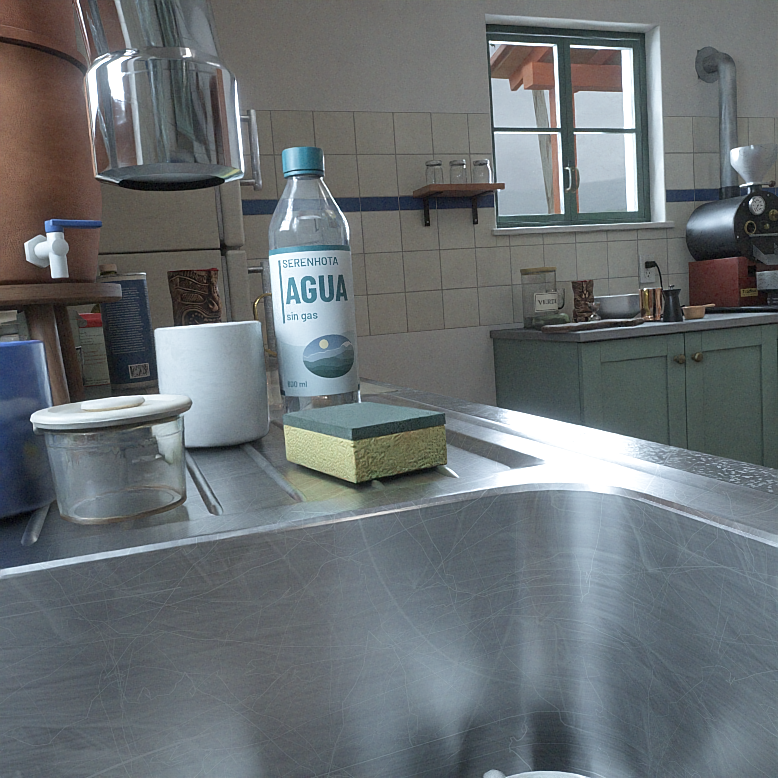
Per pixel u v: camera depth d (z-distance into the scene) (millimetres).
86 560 318
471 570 375
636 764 360
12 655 307
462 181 2884
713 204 3108
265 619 341
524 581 383
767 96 3339
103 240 1776
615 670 369
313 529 348
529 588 384
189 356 562
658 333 2495
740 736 299
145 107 117
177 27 119
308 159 594
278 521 348
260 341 595
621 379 2494
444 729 372
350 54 2699
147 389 1072
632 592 358
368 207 2768
